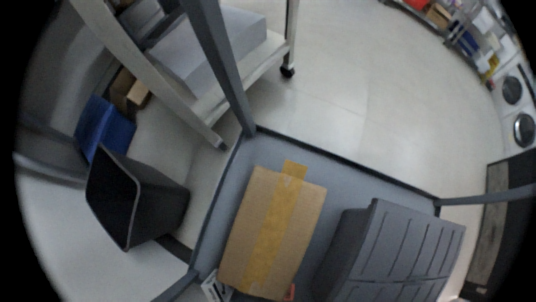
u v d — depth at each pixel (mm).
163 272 303
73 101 390
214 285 257
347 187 425
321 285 284
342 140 634
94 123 420
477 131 670
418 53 828
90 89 499
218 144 548
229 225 398
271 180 333
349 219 336
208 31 130
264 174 336
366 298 181
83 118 431
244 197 324
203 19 115
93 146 390
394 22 930
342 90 696
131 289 164
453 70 836
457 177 579
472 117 703
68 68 269
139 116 666
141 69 169
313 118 657
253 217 313
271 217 313
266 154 449
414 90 719
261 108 667
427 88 733
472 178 570
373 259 204
